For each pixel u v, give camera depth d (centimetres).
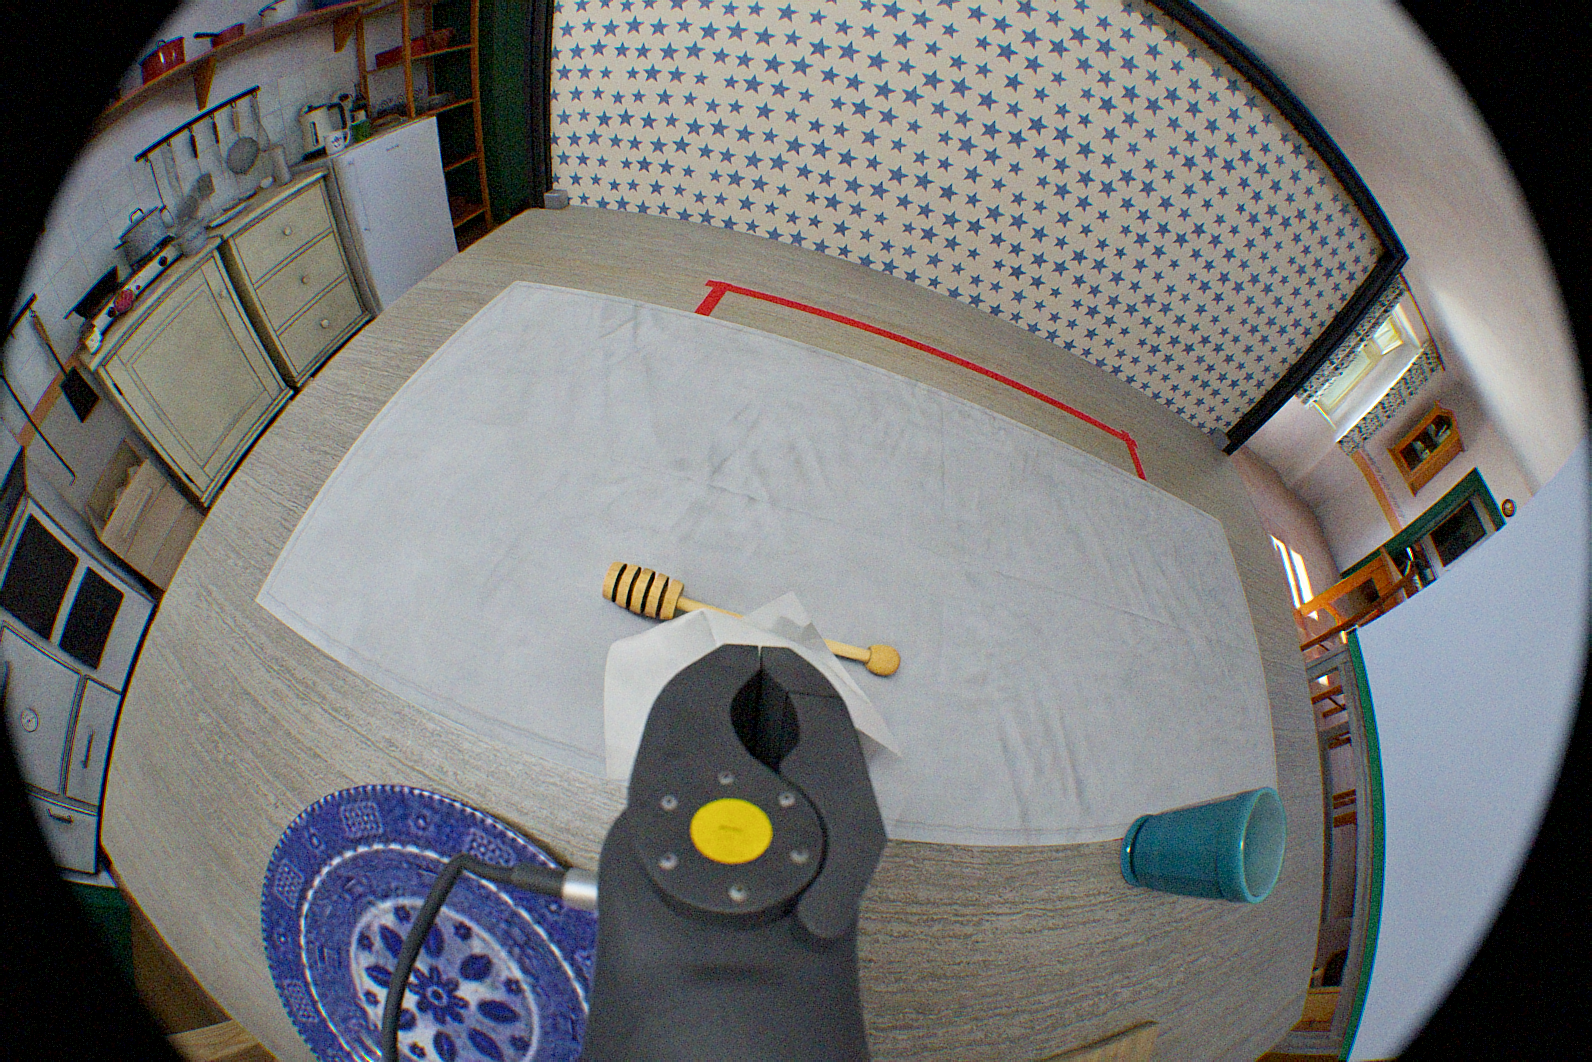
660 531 30.6
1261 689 35.1
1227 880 13.9
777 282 52.2
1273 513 241.3
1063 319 59.0
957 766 25.9
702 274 50.1
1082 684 31.0
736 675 15.2
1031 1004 17.0
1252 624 40.5
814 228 57.2
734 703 14.1
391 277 132.1
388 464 28.0
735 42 35.9
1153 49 22.9
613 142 48.6
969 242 53.8
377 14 58.5
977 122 39.7
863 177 49.6
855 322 50.5
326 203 86.0
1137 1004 16.2
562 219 54.0
